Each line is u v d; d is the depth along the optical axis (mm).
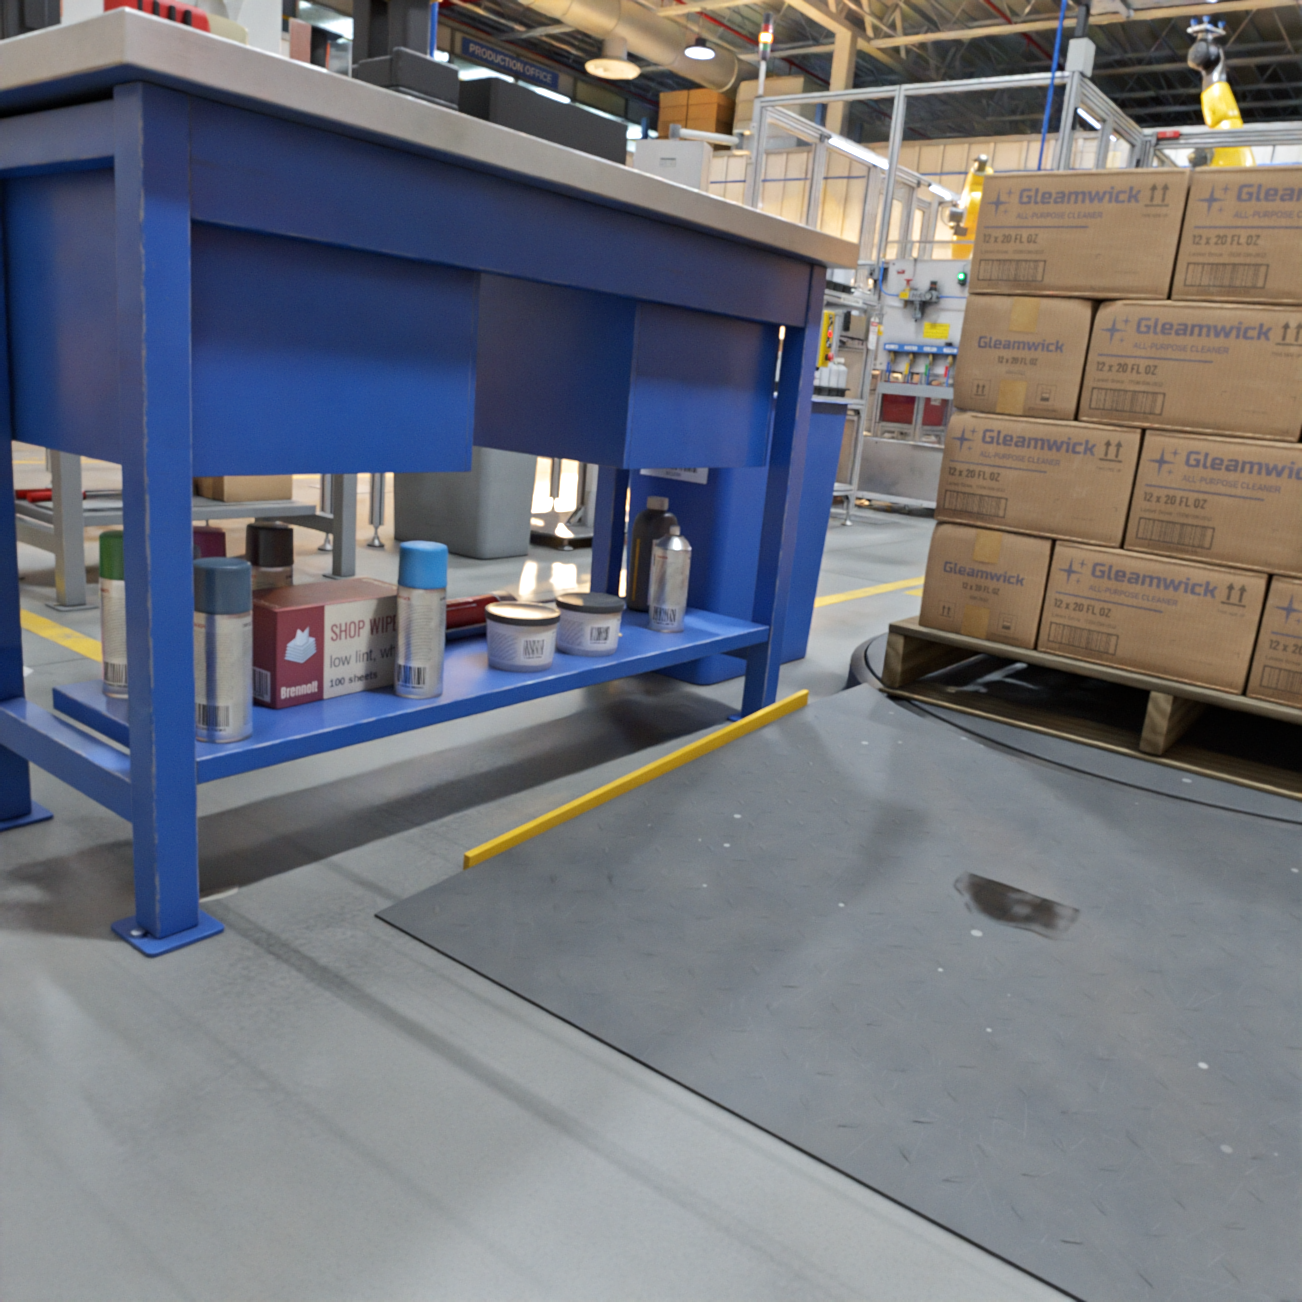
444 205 1258
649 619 1955
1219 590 1772
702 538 2286
